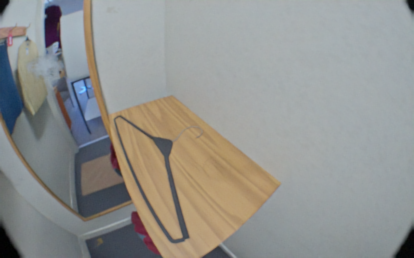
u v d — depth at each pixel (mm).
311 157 195
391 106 68
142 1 343
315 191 196
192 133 376
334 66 130
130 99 510
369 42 73
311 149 193
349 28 90
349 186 137
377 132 94
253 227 396
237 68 269
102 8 274
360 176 120
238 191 246
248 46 231
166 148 319
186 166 289
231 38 252
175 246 156
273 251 339
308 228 215
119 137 332
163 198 224
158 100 514
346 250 113
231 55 269
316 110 172
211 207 218
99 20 291
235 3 210
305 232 222
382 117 84
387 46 50
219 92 335
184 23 350
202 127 400
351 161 134
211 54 313
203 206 219
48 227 282
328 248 160
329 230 166
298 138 209
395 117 64
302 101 187
